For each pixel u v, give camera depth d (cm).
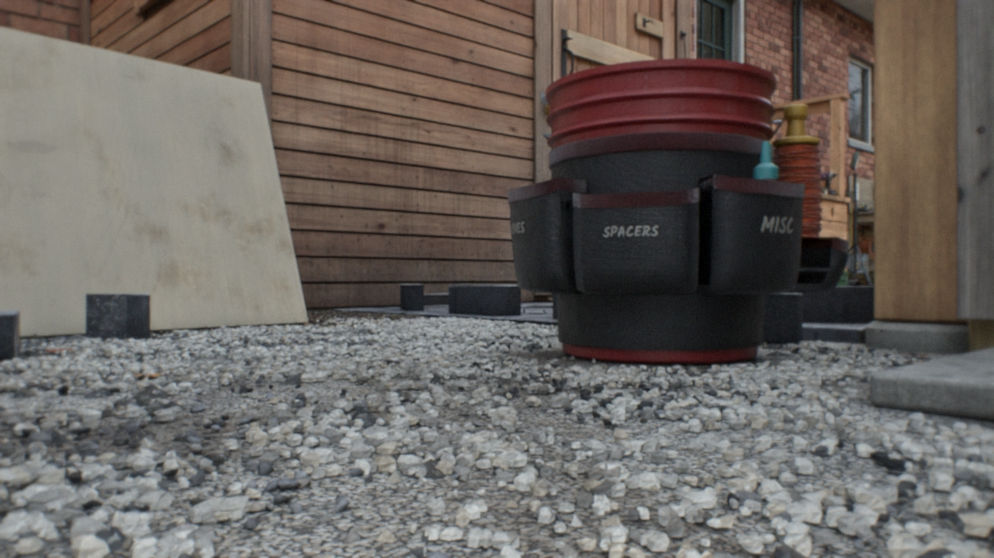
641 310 93.6
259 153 181.3
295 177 239.8
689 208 87.2
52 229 140.9
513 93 303.3
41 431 53.5
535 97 309.9
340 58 249.3
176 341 120.9
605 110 94.9
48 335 134.6
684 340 92.8
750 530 32.1
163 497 34.8
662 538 29.3
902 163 117.0
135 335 129.4
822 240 98.4
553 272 94.9
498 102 297.6
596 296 96.6
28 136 143.2
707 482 38.5
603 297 95.9
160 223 156.9
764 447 46.0
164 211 158.5
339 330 150.7
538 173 310.1
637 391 68.8
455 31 282.8
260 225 174.8
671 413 56.9
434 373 80.4
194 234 161.8
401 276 266.0
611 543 28.6
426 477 40.2
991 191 99.9
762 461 44.0
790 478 39.1
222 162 172.8
